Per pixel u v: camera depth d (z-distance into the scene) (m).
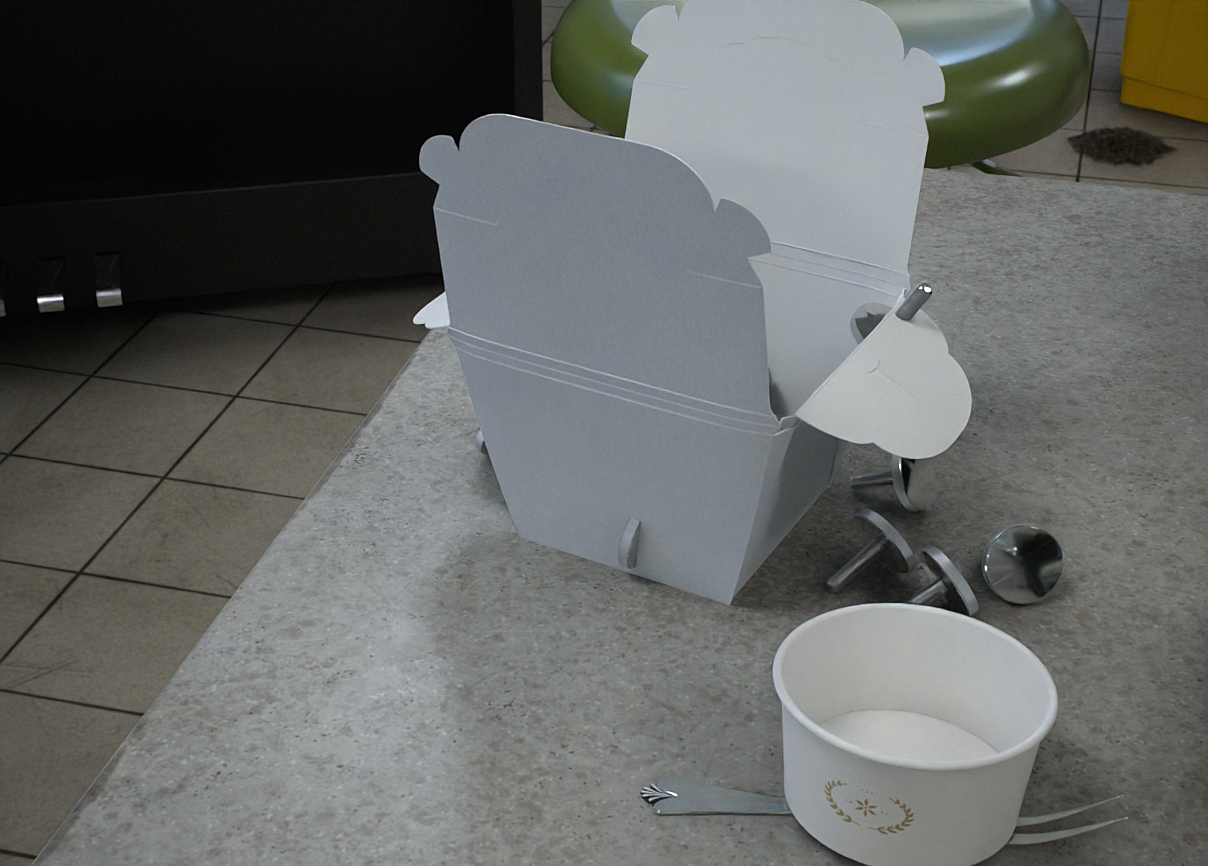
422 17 2.641
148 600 2.020
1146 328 0.876
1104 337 0.868
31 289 2.492
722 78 0.727
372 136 2.715
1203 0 3.119
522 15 2.434
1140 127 3.211
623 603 0.686
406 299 2.644
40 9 2.513
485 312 0.653
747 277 0.583
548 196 0.603
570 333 0.637
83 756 1.803
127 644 1.954
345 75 2.658
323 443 2.303
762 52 0.717
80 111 2.596
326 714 0.631
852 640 0.612
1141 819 0.591
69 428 2.331
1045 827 0.587
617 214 0.593
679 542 0.678
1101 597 0.692
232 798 0.596
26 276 2.481
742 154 0.731
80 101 2.589
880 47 0.695
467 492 0.751
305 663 0.655
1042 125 1.134
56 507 2.177
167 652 1.942
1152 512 0.742
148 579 2.054
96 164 2.641
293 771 0.607
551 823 0.586
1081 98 1.175
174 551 2.100
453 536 0.724
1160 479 0.763
